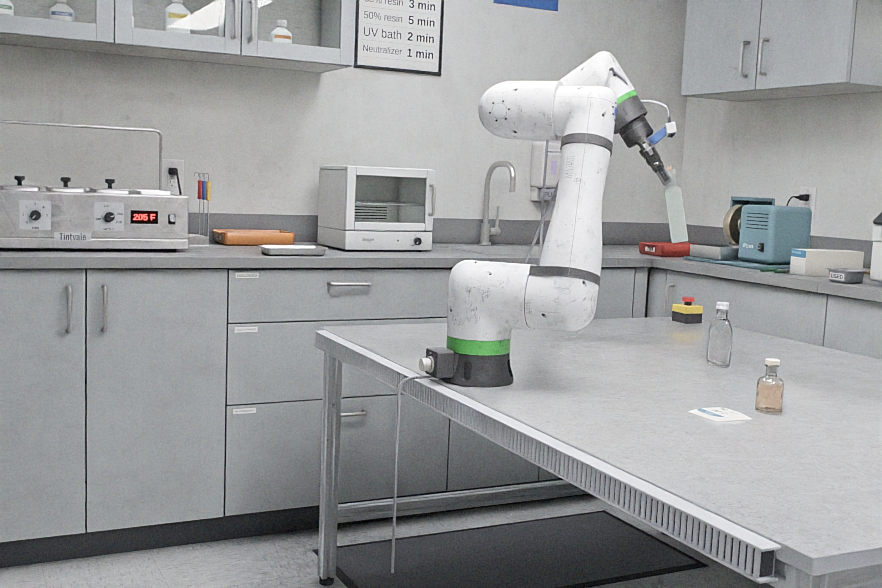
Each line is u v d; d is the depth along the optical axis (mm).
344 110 3712
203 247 3248
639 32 4256
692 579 2975
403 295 3219
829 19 3301
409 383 2142
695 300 3451
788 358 2560
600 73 2457
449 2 3846
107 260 2776
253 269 2987
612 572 2990
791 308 3061
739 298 3260
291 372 3081
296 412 3105
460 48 3891
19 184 2949
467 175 3974
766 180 3995
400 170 3365
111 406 2851
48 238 2842
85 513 2981
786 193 3902
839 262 3132
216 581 2817
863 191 3576
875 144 3527
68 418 2803
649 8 4264
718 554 1266
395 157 3827
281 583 2822
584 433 1701
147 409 2898
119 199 2914
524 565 3016
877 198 3523
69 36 2966
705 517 1301
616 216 4322
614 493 1473
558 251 1996
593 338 2757
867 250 3553
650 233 4403
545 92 2083
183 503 2981
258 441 3061
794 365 2460
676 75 4371
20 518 2779
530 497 3079
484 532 3284
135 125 3387
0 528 2759
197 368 2949
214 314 2951
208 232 3533
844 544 1213
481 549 3132
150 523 2944
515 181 3758
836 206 3685
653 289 3655
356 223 3318
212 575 2857
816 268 3117
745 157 4097
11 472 2753
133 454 2896
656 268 3638
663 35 4314
